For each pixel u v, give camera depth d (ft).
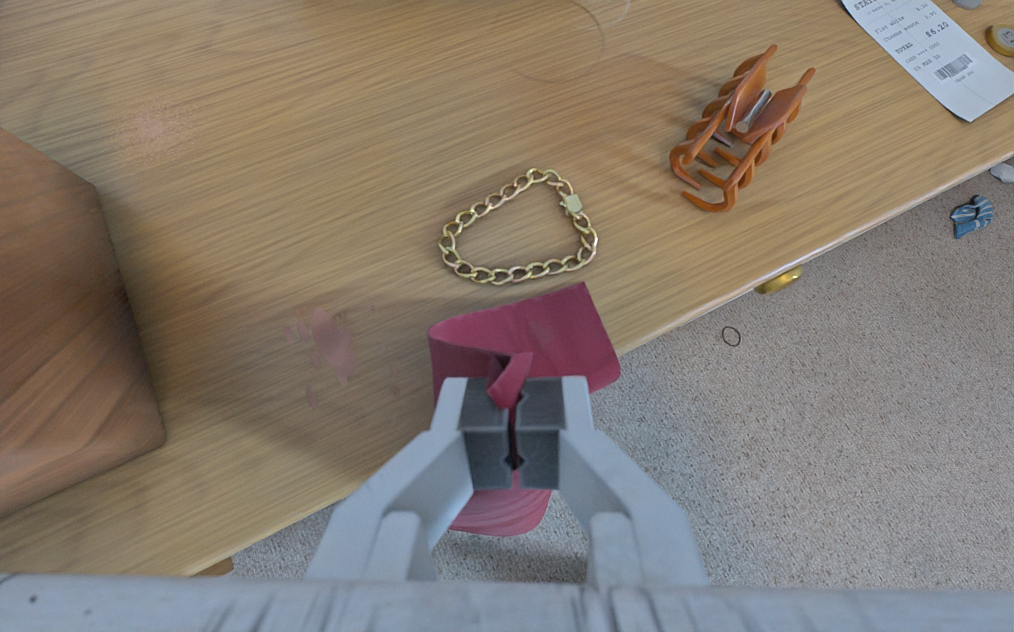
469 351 0.336
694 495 2.979
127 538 0.490
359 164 0.650
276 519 0.506
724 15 0.791
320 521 2.774
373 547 0.189
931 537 3.009
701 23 0.782
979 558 2.991
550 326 0.590
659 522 0.192
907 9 0.828
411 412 0.552
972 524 3.054
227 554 0.498
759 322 3.385
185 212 0.608
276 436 0.532
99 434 0.430
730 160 0.691
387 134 0.668
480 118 0.689
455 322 0.525
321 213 0.622
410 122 0.677
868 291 3.532
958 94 0.773
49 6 0.693
